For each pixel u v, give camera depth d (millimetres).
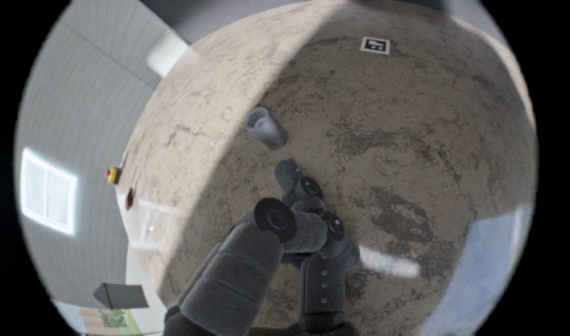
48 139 498
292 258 104
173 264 217
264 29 347
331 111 183
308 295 75
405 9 174
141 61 1075
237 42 382
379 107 157
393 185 129
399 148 135
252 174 202
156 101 561
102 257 1289
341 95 183
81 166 1056
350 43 205
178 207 250
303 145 185
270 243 60
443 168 105
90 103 1001
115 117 1387
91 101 1006
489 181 65
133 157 487
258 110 168
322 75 206
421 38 146
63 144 751
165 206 271
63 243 643
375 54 179
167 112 423
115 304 733
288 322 121
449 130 108
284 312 128
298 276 139
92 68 838
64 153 783
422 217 105
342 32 222
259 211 69
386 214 124
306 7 319
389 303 89
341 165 159
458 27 95
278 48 277
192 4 415
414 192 116
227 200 206
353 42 203
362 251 123
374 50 181
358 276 115
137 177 399
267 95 238
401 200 121
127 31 600
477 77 82
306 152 180
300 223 77
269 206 74
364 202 137
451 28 108
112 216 1534
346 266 86
